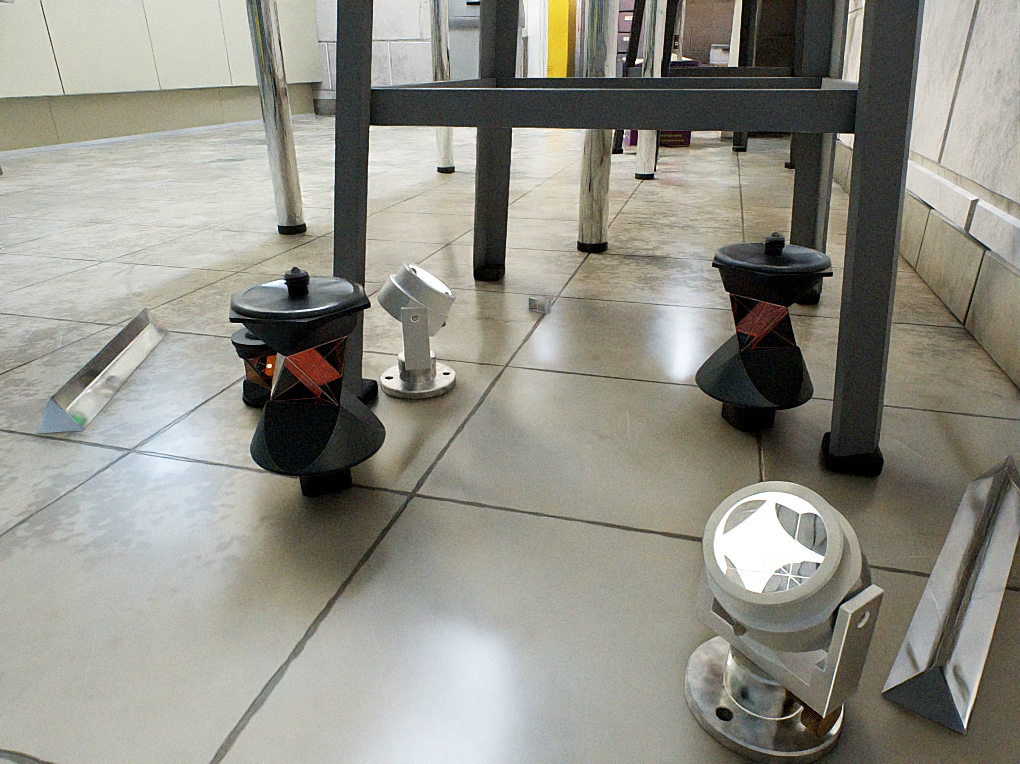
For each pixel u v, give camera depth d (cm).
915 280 81.2
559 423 49.6
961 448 46.1
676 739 26.4
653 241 99.5
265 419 39.3
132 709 27.8
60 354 62.0
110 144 224.9
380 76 330.8
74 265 89.5
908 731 26.7
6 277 84.6
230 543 37.4
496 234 81.6
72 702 28.1
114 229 108.9
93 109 224.7
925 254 80.6
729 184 144.9
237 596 33.7
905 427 48.8
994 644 30.6
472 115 43.1
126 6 224.8
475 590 34.0
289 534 38.1
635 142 208.8
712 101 39.2
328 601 33.3
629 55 183.2
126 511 40.2
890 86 36.2
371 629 31.7
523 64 312.2
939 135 82.9
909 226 88.5
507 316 70.5
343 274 48.2
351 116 44.3
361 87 43.3
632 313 71.2
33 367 59.4
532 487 42.2
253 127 281.6
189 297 76.9
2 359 61.0
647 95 40.0
